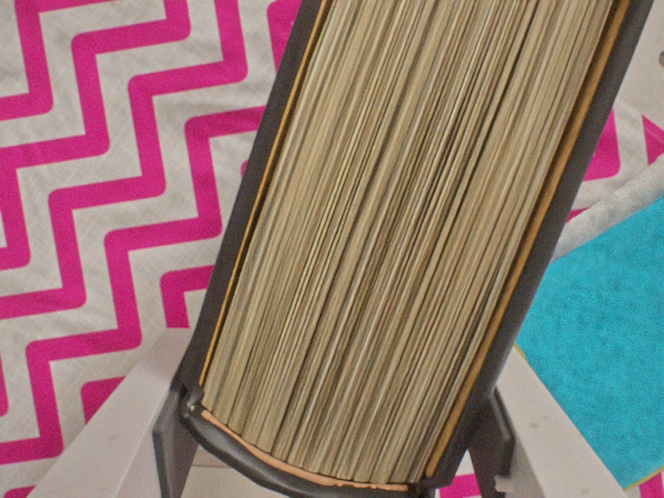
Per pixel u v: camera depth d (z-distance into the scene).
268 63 0.295
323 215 0.109
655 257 0.278
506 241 0.103
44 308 0.304
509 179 0.101
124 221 0.300
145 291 0.302
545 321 0.281
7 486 0.308
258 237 0.104
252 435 0.106
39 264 0.303
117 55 0.297
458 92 0.104
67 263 0.302
